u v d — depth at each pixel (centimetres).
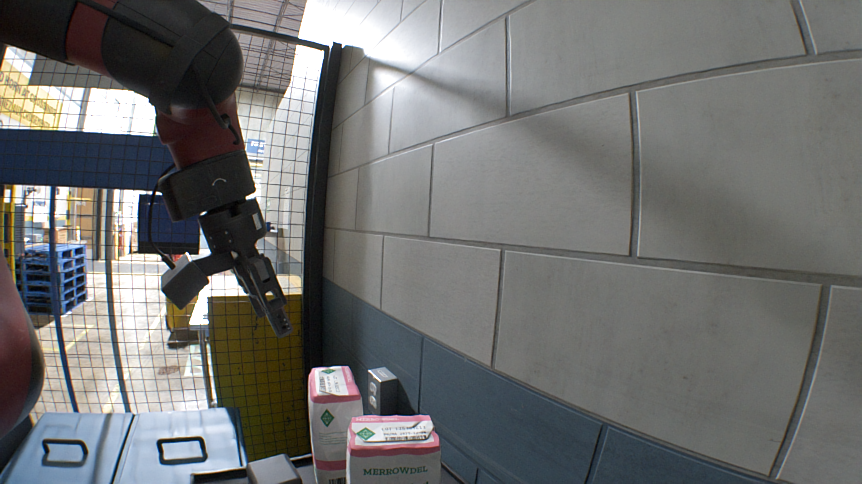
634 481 27.1
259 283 30.7
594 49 34.7
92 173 75.0
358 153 97.8
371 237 86.8
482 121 52.3
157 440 56.4
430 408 61.5
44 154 63.0
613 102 33.2
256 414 113.2
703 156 25.0
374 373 73.8
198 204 28.6
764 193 20.1
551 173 41.0
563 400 37.1
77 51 11.9
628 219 32.1
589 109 36.0
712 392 22.6
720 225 23.7
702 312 24.7
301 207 163.3
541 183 42.3
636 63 30.3
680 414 24.8
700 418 23.0
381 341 80.3
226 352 103.8
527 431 41.2
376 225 84.4
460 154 56.9
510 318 45.9
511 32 46.6
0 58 44.4
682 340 26.0
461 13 57.4
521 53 45.0
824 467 11.5
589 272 35.9
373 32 95.6
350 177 102.5
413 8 74.1
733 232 22.6
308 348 122.0
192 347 277.7
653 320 28.9
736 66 21.2
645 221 30.4
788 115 17.6
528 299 43.4
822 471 11.5
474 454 49.8
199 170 27.9
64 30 10.4
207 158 28.0
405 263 71.4
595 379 33.8
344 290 103.7
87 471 39.3
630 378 30.2
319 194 121.6
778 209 19.0
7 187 136.9
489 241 50.3
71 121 391.9
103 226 641.9
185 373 223.7
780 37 16.8
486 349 49.6
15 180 56.5
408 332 69.4
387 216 79.4
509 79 47.3
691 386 24.5
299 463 49.4
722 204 23.6
